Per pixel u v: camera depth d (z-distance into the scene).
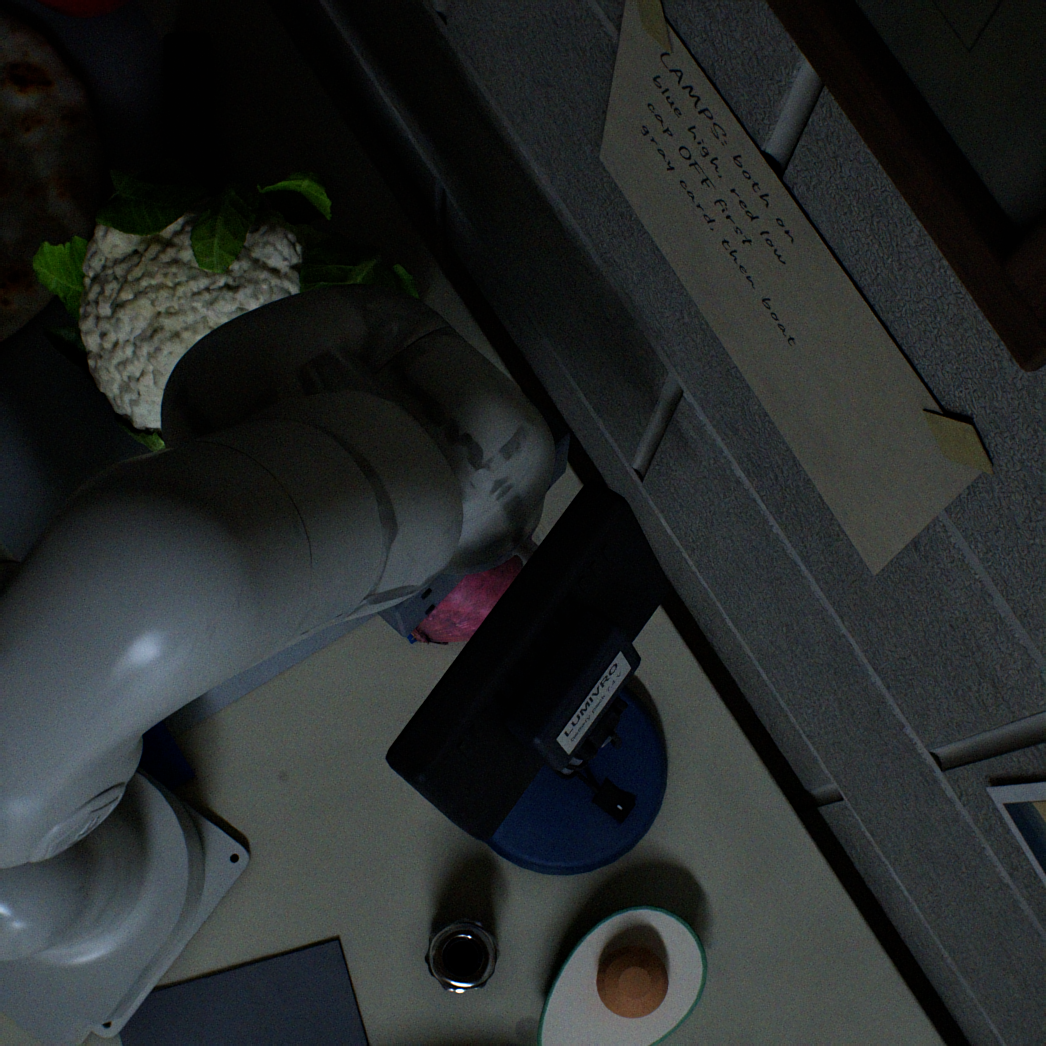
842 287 0.627
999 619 0.671
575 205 0.875
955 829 0.877
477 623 1.063
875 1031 1.086
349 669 1.113
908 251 0.567
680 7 0.621
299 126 1.176
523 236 1.002
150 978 1.057
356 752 1.104
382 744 1.106
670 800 1.107
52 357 1.140
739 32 0.589
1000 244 0.476
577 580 0.770
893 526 0.702
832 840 1.144
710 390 0.843
